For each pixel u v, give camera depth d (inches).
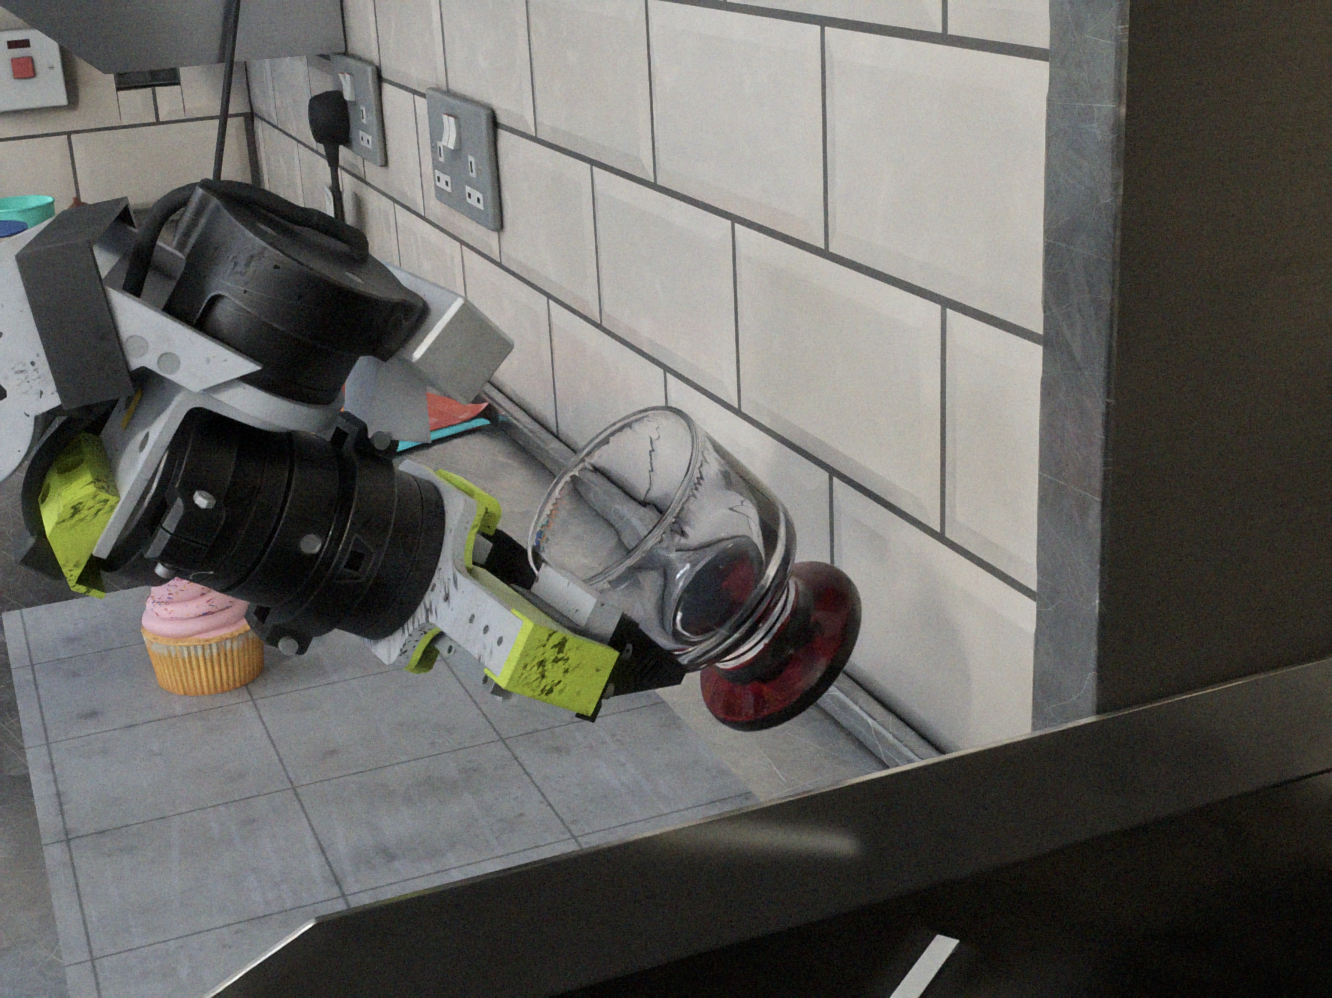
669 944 24.25
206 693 35.69
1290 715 27.50
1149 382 24.92
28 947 27.77
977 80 26.32
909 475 30.38
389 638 23.04
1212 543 26.27
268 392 20.40
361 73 60.42
